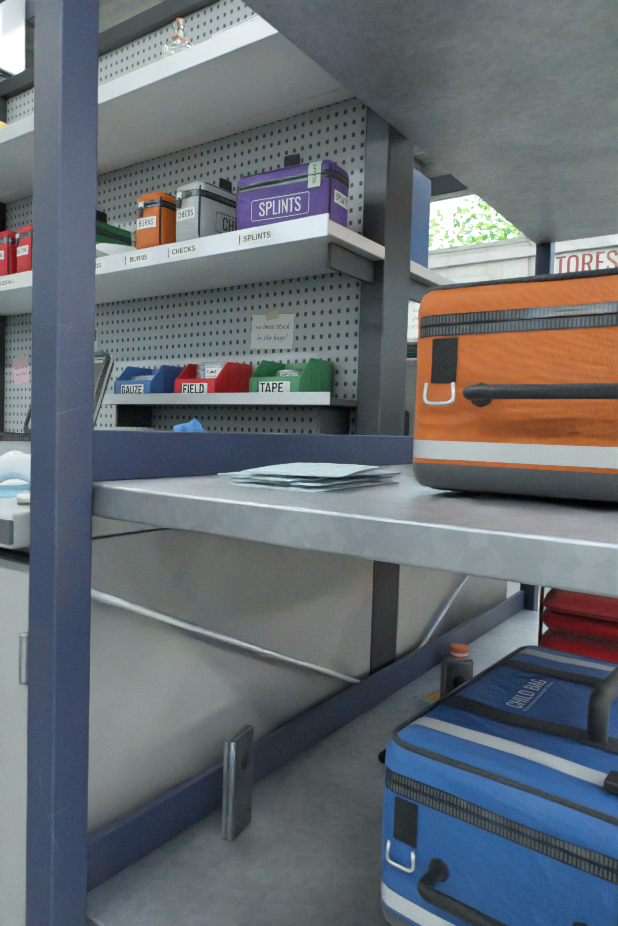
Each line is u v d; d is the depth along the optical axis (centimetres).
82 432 60.0
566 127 108.9
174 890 67.2
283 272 129.2
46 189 57.8
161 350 156.4
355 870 71.1
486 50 87.8
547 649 87.2
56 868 60.2
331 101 126.6
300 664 96.9
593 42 85.3
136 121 137.4
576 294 52.2
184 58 116.0
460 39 85.5
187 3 146.1
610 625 122.7
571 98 99.5
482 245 576.2
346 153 126.2
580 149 117.1
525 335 54.1
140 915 63.6
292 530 48.4
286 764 93.1
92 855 66.6
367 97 101.0
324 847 74.8
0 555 69.8
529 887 53.1
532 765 56.0
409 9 79.7
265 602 94.6
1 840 70.8
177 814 76.1
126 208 162.2
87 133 58.8
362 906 65.7
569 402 52.0
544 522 43.9
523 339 54.2
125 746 75.0
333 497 56.2
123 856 69.9
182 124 138.2
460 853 56.6
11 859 69.8
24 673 66.4
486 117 106.3
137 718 76.3
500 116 105.8
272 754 90.4
